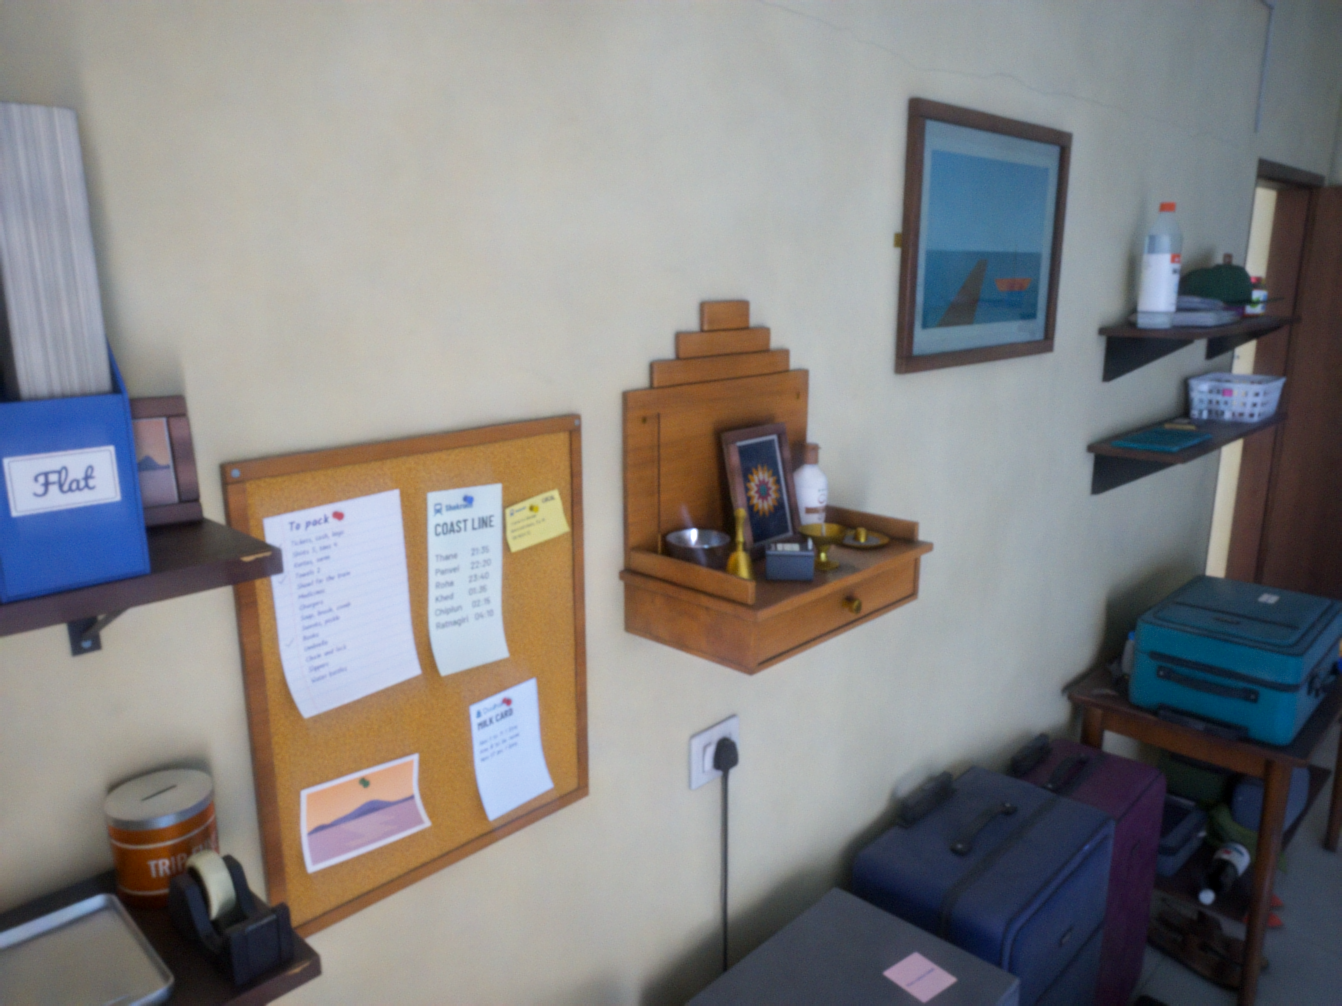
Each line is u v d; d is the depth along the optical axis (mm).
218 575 690
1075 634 2646
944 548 2018
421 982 1204
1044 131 1997
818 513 1513
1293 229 3896
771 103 1411
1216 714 2364
